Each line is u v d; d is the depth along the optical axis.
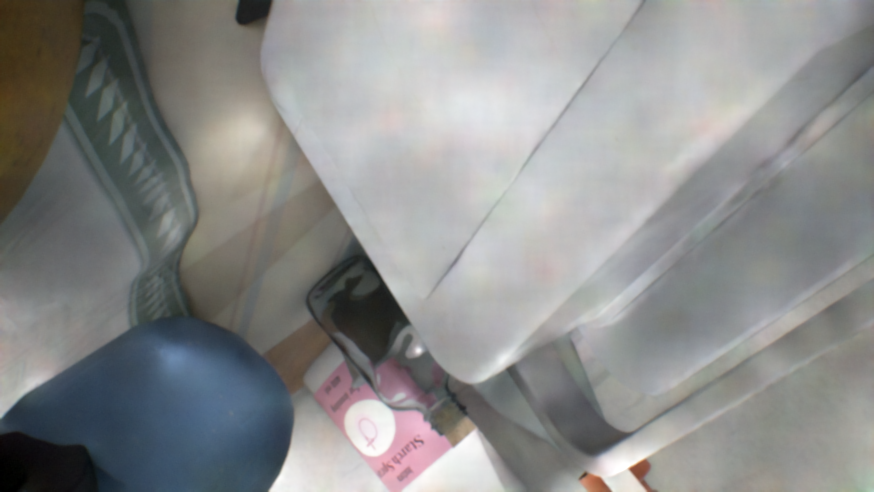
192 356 0.106
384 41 0.223
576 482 0.846
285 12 0.253
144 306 0.394
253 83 0.307
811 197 0.204
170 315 0.422
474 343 0.245
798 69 0.146
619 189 0.182
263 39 0.269
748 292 0.228
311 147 0.272
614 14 0.166
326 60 0.247
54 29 0.091
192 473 0.101
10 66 0.086
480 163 0.213
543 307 0.217
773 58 0.145
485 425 0.916
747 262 0.225
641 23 0.162
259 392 0.107
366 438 0.814
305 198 0.430
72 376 0.103
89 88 0.242
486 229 0.221
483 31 0.194
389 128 0.236
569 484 0.857
